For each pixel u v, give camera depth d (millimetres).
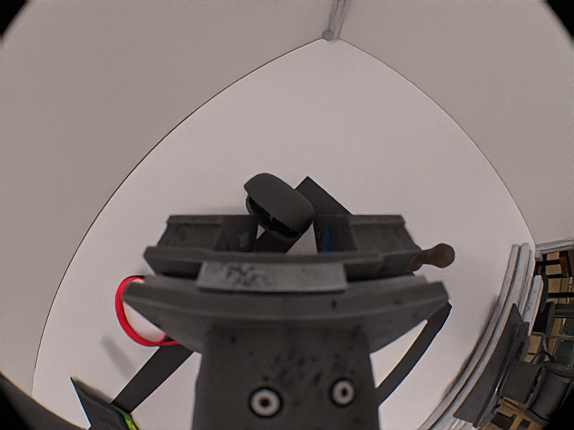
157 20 90
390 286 51
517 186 210
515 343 109
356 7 207
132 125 156
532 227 208
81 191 139
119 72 102
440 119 252
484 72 145
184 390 140
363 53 280
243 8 139
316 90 240
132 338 139
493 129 198
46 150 78
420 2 131
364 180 209
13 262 65
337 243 86
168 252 54
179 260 53
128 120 147
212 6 115
